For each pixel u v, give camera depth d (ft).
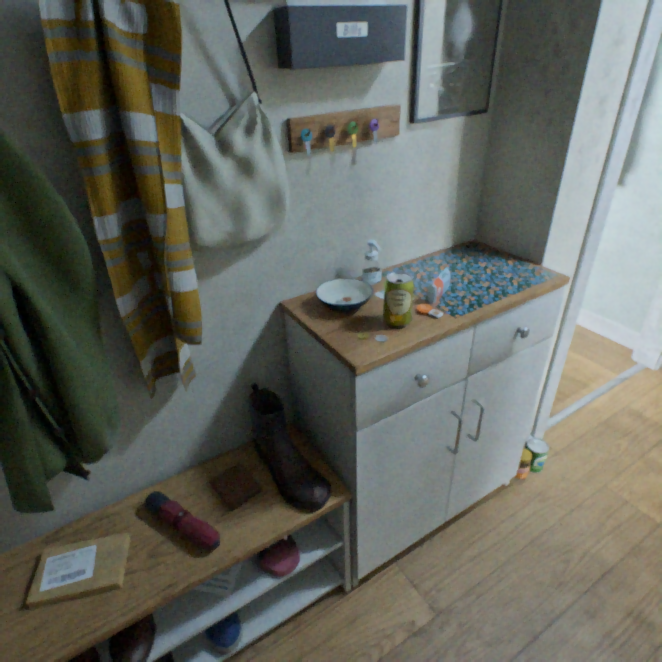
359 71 3.320
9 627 2.973
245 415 4.191
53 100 2.465
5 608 3.076
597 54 3.370
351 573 4.477
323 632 4.236
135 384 3.463
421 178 4.071
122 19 2.276
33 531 3.551
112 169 2.522
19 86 2.367
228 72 2.862
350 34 2.965
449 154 4.122
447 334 3.395
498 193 4.386
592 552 4.780
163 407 3.685
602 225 4.388
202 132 2.798
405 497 4.186
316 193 3.573
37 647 2.867
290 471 3.715
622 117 3.804
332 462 3.963
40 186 2.324
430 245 4.506
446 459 4.286
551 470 5.686
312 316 3.592
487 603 4.395
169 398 3.678
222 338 3.696
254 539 3.432
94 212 2.567
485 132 4.238
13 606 3.085
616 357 7.567
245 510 3.647
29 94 2.402
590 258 4.543
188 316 2.981
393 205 4.036
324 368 3.476
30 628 2.963
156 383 3.555
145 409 3.604
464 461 4.503
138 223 2.886
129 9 2.258
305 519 3.562
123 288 2.859
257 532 3.480
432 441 4.003
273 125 3.159
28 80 2.376
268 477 3.914
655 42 3.595
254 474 3.947
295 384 4.148
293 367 4.053
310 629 4.262
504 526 5.070
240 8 2.745
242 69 2.897
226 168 2.884
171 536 3.479
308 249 3.762
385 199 3.959
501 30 3.829
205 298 3.459
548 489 5.454
